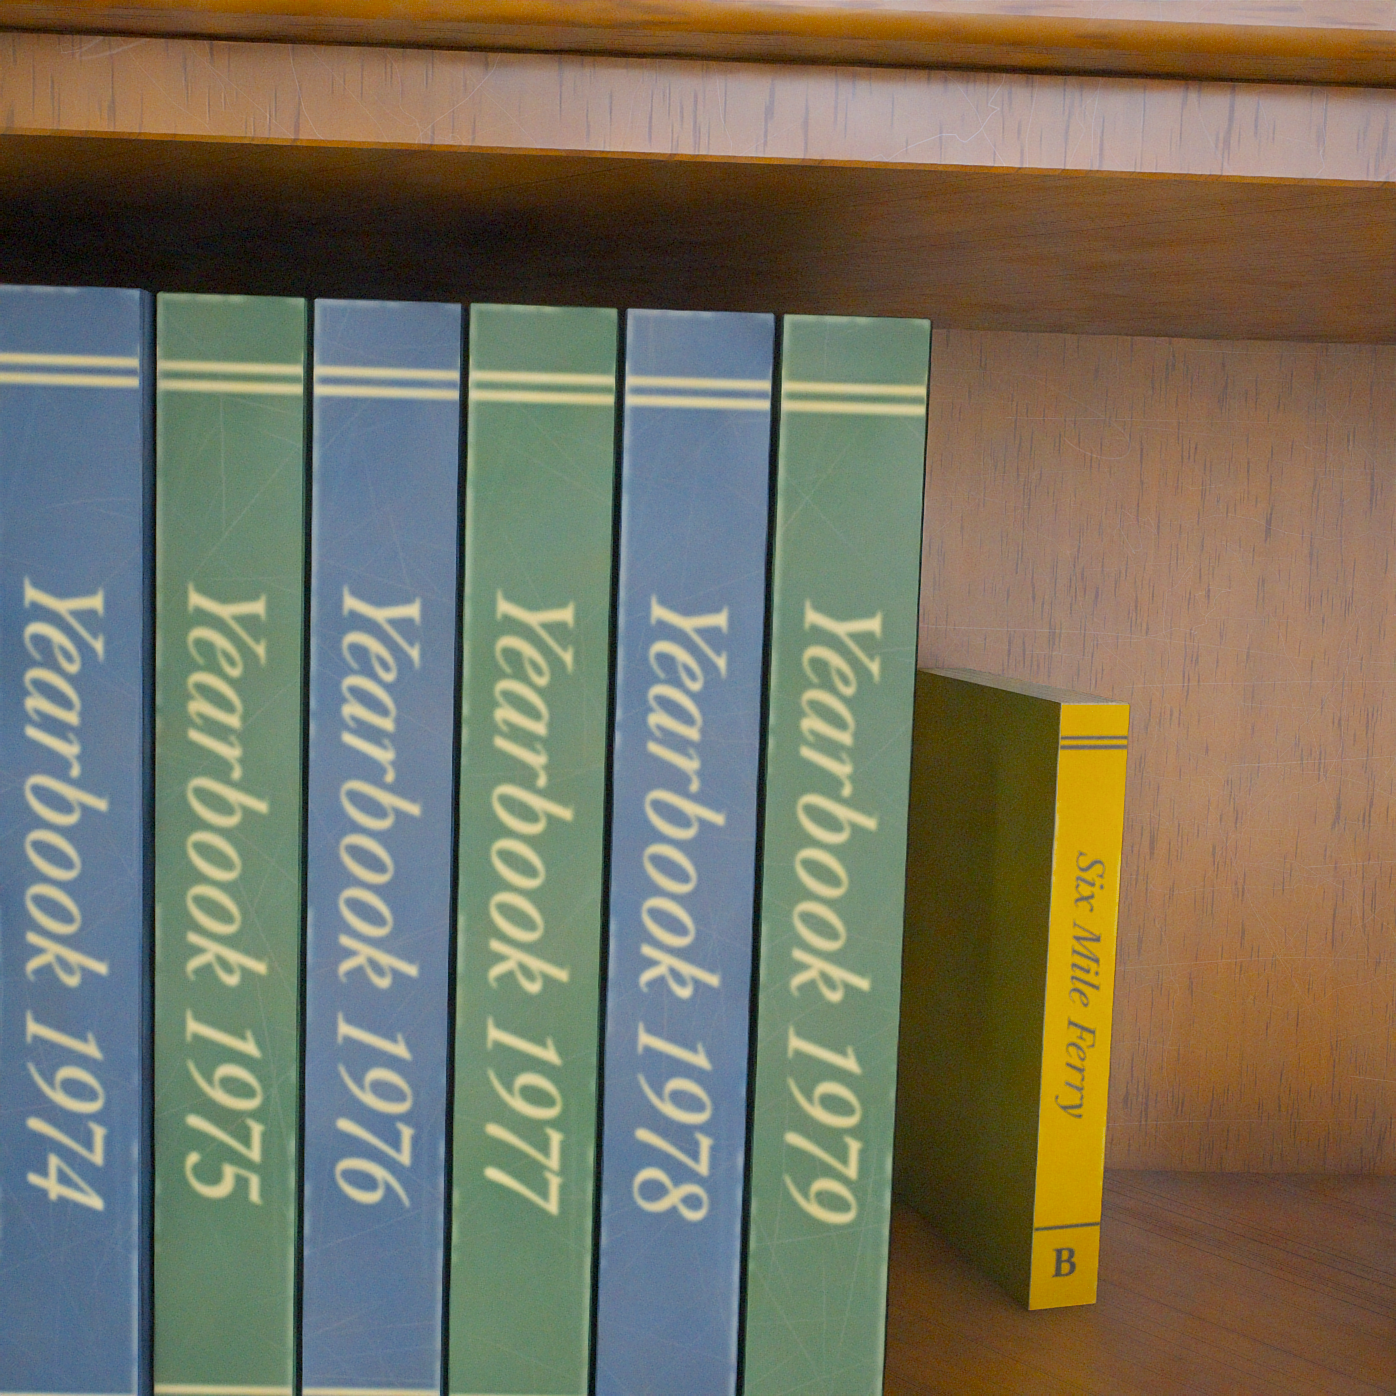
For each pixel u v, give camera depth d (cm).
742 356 37.6
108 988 38.4
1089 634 64.0
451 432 37.9
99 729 37.9
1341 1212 62.5
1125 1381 49.7
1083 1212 54.0
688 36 31.9
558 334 37.6
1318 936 65.4
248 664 38.3
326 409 37.8
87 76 32.9
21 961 38.3
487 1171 39.4
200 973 39.0
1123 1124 65.9
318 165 35.3
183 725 38.4
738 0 31.2
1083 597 63.9
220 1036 39.1
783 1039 39.1
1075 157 33.6
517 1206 39.5
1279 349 63.2
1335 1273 57.4
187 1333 39.8
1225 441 63.5
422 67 33.1
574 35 32.1
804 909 38.9
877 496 38.0
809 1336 39.8
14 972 38.4
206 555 38.1
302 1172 40.0
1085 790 52.5
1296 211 36.8
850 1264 39.7
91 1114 38.7
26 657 37.7
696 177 35.2
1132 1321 53.5
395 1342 39.9
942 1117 59.4
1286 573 64.0
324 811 38.7
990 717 56.2
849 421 37.8
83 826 38.1
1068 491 63.5
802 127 33.4
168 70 33.0
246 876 38.8
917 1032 61.3
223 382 37.7
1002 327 61.5
